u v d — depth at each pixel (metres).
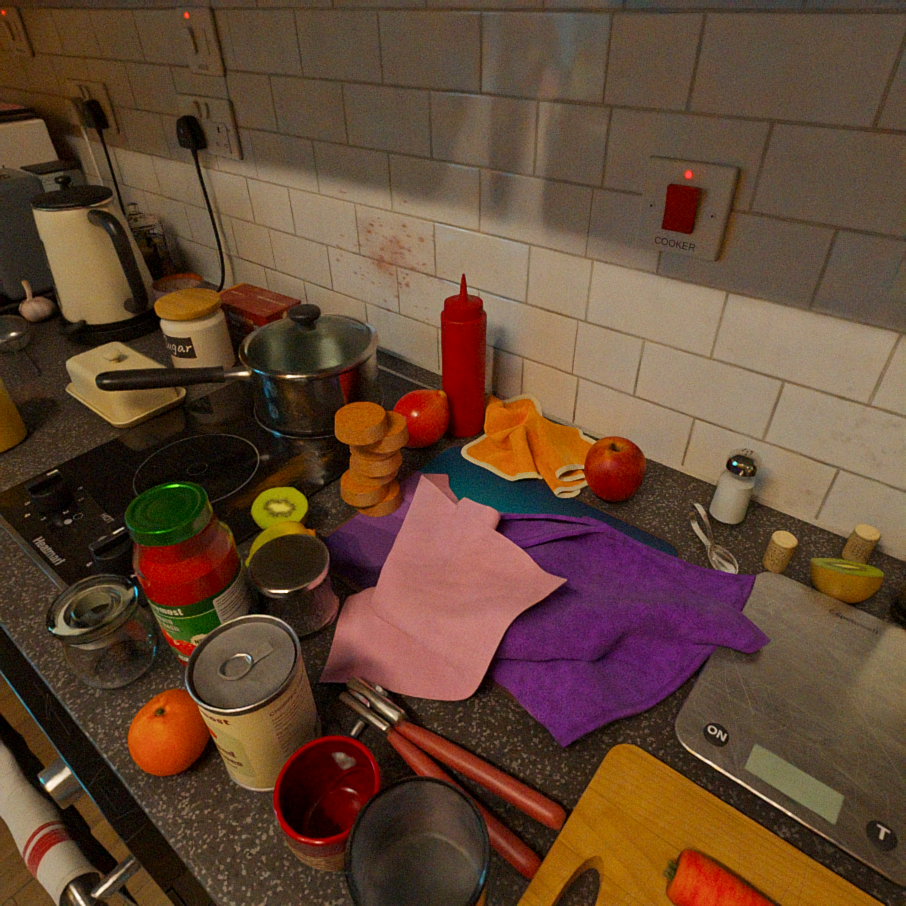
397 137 0.778
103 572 0.614
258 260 1.107
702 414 0.692
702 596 0.563
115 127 1.189
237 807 0.445
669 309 0.657
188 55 0.945
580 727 0.465
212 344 0.914
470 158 0.725
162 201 1.223
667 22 0.533
